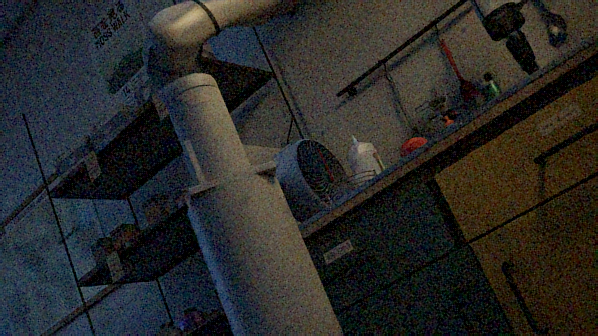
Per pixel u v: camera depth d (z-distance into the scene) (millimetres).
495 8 1593
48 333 3136
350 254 1516
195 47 1285
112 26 2894
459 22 1988
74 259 3038
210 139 1219
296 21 2326
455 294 1337
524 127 1294
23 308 3264
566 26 1785
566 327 1250
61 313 3093
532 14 1867
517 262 1302
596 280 1220
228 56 2520
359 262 1463
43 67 3180
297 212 1785
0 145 3386
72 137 3055
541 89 1272
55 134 3127
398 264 1448
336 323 1135
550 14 1804
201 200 1175
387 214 1463
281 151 1871
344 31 2215
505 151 1315
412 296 1429
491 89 1398
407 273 1436
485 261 1338
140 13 2796
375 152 1687
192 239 2437
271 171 1192
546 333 1270
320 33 2270
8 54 3346
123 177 2613
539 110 1300
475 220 1350
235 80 2280
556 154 1260
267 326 1098
